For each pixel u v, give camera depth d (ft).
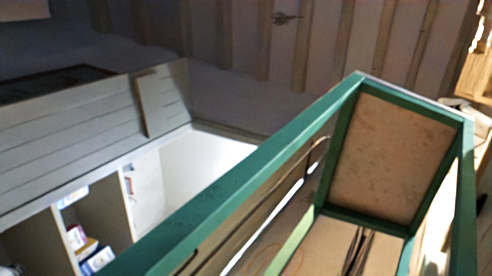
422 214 2.412
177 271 2.777
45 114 3.878
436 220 3.026
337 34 8.170
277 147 1.105
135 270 0.635
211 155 8.141
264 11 7.644
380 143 2.200
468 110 3.380
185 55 8.188
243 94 7.700
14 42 6.437
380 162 2.278
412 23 8.054
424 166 2.299
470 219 1.222
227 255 3.958
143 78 4.957
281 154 1.096
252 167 0.983
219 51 8.116
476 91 4.793
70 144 4.242
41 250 5.477
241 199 0.927
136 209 7.971
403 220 2.557
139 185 7.821
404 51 8.400
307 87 8.870
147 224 8.495
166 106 5.591
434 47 8.356
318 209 2.353
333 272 4.540
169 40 8.206
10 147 3.635
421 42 8.043
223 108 6.950
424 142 2.200
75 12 7.854
